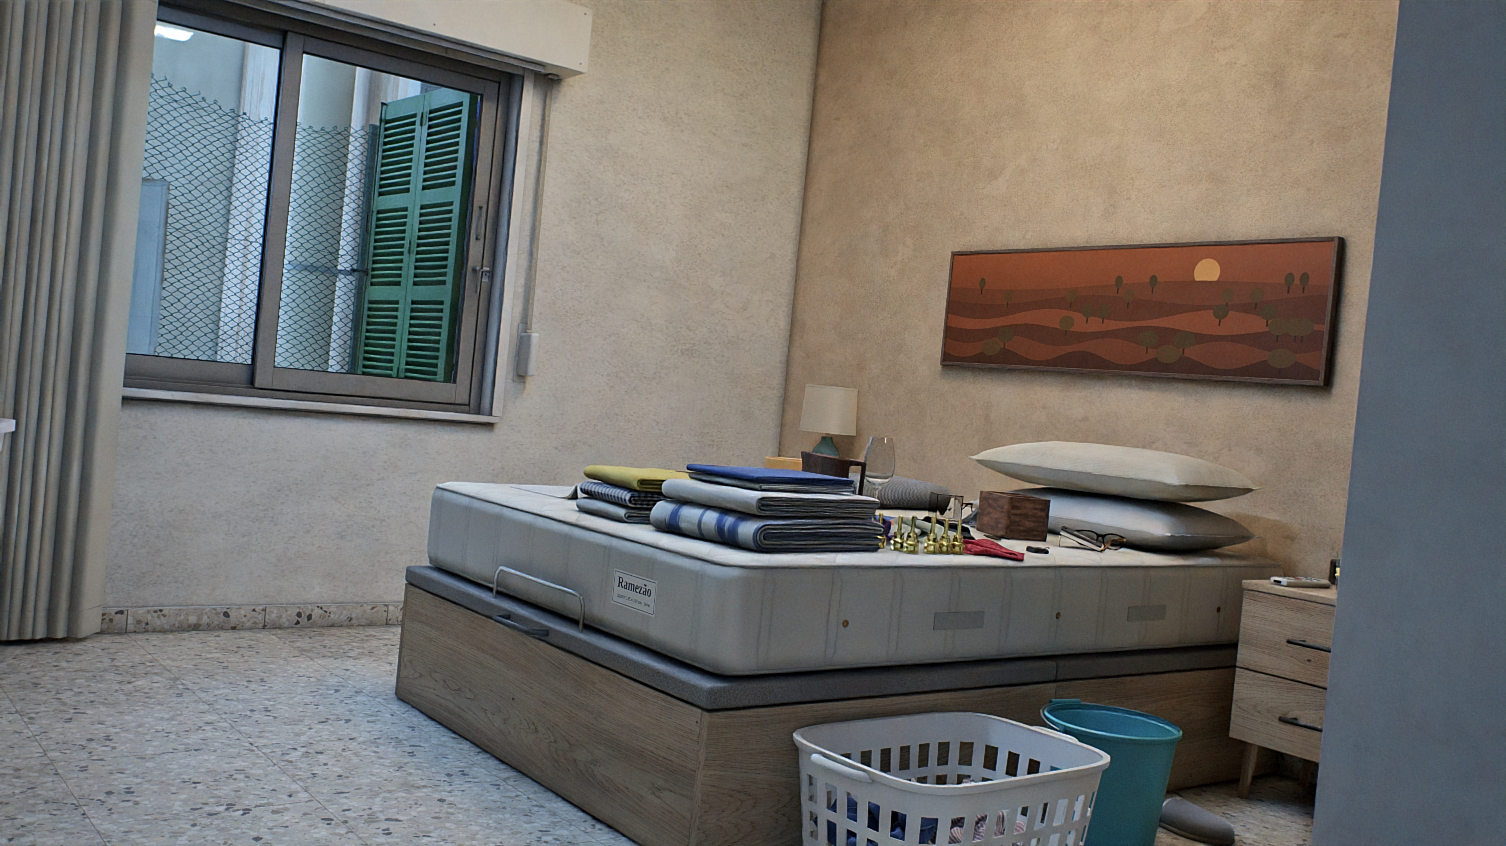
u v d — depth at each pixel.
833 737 2.502
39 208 3.546
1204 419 3.807
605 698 2.628
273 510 4.122
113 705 3.101
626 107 4.797
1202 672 3.293
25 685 3.200
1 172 3.481
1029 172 4.394
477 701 3.065
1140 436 3.976
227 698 3.262
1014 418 4.371
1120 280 4.039
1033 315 4.302
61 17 3.549
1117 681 3.082
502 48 4.300
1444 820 0.896
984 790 2.198
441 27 4.168
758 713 2.425
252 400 4.025
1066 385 4.210
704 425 5.111
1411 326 0.937
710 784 2.369
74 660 3.490
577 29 4.462
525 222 4.582
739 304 5.173
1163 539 3.302
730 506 2.578
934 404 4.667
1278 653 3.157
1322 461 3.516
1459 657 0.895
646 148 4.861
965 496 4.520
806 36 5.282
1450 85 0.927
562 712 2.757
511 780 2.826
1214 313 3.773
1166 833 2.907
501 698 2.973
